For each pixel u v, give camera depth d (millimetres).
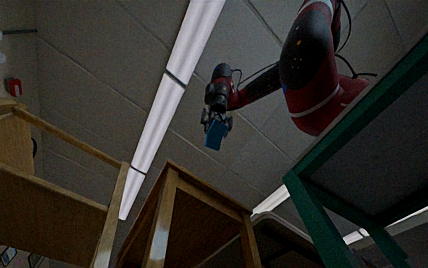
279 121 2170
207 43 1687
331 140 342
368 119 309
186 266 954
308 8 472
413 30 1582
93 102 2084
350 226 3552
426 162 394
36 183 356
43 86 1984
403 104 315
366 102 302
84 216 423
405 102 312
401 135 353
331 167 410
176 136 2345
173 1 1506
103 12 1564
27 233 483
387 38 1624
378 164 401
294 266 1007
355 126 318
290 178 409
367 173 419
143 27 1628
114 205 399
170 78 1827
